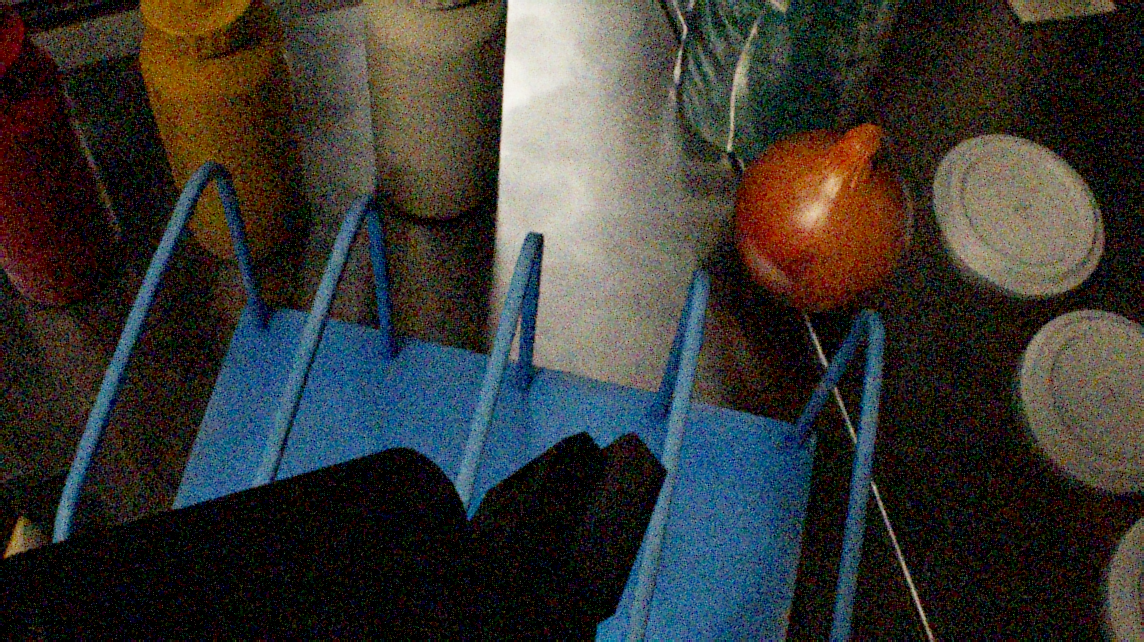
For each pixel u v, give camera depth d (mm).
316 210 589
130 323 389
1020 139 634
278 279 571
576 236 593
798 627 514
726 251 595
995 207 609
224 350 553
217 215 536
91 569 88
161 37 447
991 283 594
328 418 523
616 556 149
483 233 590
